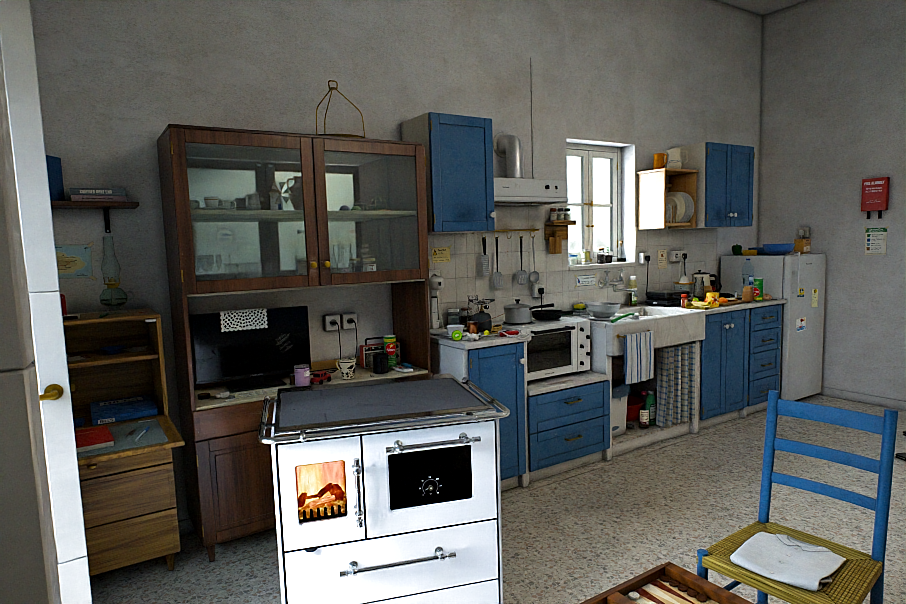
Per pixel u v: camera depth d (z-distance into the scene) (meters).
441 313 3.516
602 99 4.281
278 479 1.792
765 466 1.943
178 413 2.901
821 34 4.874
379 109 3.353
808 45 4.964
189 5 2.794
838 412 1.805
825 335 5.046
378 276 2.961
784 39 5.122
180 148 2.436
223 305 2.977
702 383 4.181
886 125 4.545
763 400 4.617
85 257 2.644
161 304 2.825
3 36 1.482
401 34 3.391
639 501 3.153
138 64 2.700
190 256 2.487
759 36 5.254
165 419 2.470
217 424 2.595
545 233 4.056
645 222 4.508
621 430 3.930
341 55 3.210
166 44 2.754
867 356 4.790
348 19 3.216
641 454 3.839
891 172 4.544
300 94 3.106
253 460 2.696
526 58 3.884
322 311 3.260
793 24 5.050
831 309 4.988
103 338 2.686
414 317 3.261
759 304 4.463
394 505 1.882
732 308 4.279
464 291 3.747
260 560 2.676
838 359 4.976
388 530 1.874
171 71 2.774
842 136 4.807
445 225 3.259
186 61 2.805
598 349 3.710
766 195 5.369
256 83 2.983
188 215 2.471
